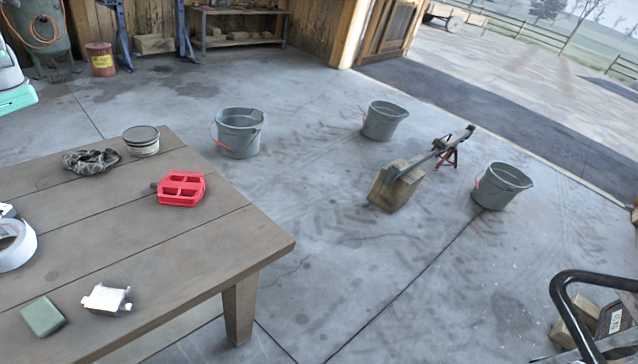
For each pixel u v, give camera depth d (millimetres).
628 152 3844
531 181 1987
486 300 1467
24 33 2211
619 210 2449
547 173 2723
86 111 2209
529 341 1301
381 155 2402
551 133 3658
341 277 1454
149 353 797
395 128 2517
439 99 3741
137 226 588
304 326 1226
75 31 2763
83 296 453
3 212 511
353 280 1452
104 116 2193
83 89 2482
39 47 2324
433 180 2255
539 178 2609
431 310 1379
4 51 762
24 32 2204
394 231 1763
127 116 2243
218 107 2578
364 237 1687
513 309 1442
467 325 1337
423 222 1866
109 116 2204
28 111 2084
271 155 2148
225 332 1146
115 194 643
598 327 1285
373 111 2417
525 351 1256
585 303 1417
